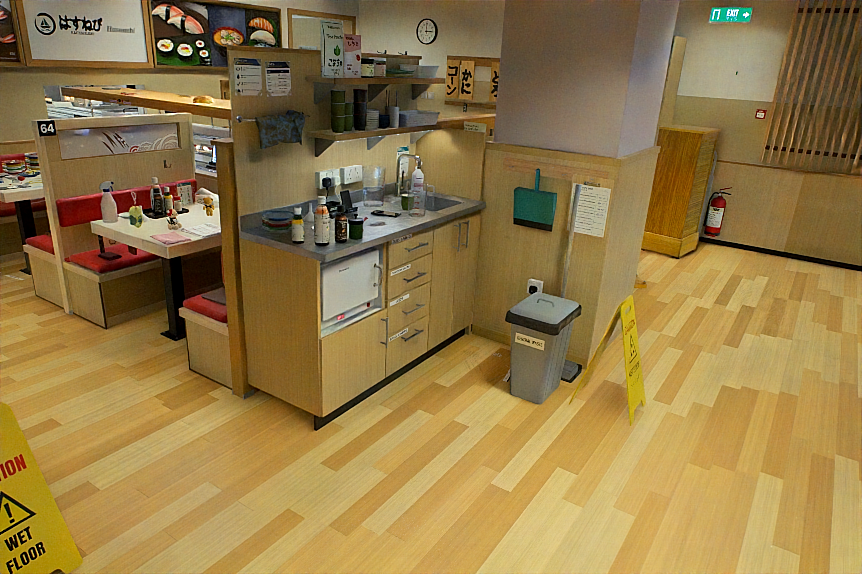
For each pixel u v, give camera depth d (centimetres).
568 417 311.0
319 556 217.1
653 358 379.5
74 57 529.2
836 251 580.6
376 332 303.7
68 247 385.6
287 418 297.6
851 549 233.4
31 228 456.9
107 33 547.4
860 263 572.5
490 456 277.1
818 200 577.6
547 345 305.4
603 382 347.4
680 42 582.5
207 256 432.2
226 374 317.9
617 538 232.7
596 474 268.6
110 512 232.3
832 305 484.5
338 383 287.0
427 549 222.7
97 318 381.1
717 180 621.6
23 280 449.0
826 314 465.3
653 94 349.8
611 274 354.4
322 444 279.3
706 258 589.7
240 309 295.5
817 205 579.1
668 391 341.4
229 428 287.4
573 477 265.9
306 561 214.7
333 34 283.0
